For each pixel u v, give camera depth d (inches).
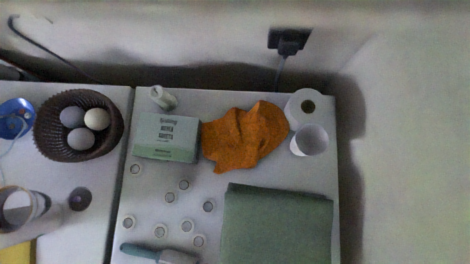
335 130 28.81
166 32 26.20
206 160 28.30
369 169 24.08
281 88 40.75
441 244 15.13
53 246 26.65
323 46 27.28
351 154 28.20
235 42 27.44
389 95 21.34
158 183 27.85
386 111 21.67
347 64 30.54
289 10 6.10
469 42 13.89
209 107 29.59
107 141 25.53
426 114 16.90
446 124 15.19
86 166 28.36
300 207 23.60
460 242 13.85
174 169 28.14
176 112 29.52
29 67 37.65
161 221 27.01
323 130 23.78
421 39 17.74
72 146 26.34
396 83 20.43
